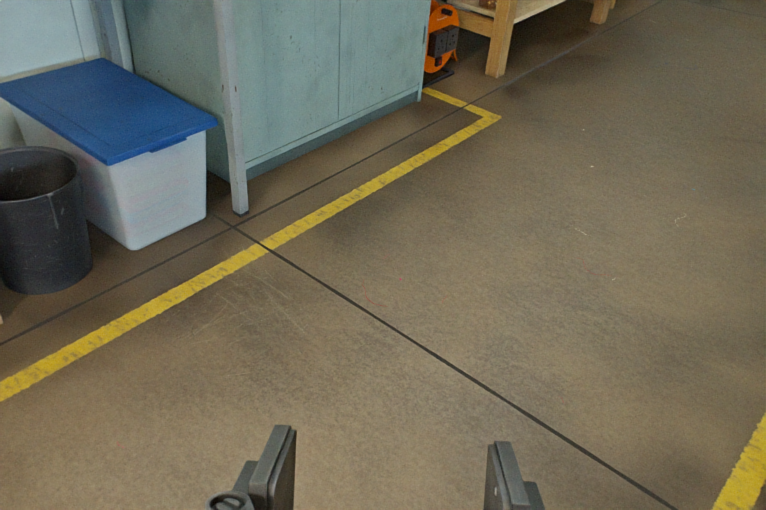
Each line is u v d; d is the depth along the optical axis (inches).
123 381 57.92
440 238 76.55
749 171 91.95
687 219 82.24
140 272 69.03
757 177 90.80
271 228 76.22
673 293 71.20
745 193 87.52
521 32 129.44
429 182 85.90
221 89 75.88
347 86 89.80
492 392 59.11
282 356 61.02
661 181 88.92
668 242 78.32
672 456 55.20
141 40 82.14
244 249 72.94
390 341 63.24
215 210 78.33
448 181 86.34
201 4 71.83
